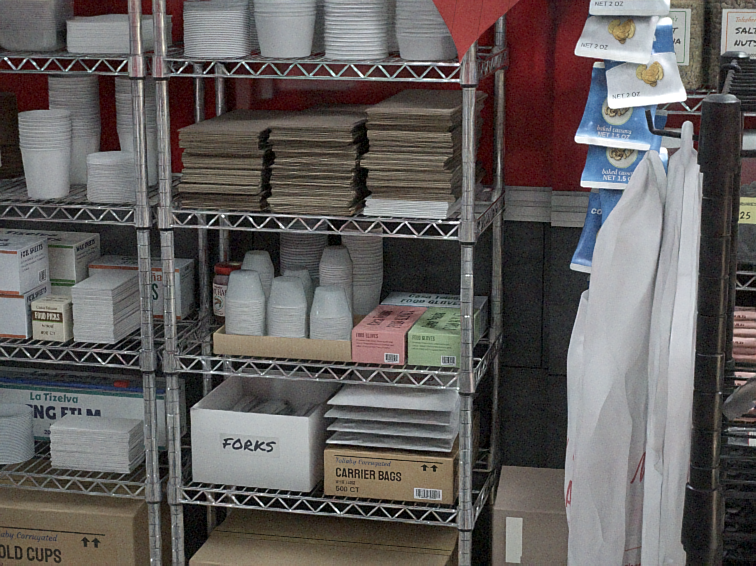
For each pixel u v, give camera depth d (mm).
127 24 2963
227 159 2933
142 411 3275
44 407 3328
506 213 3172
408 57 2827
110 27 2971
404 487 2994
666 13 2561
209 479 3096
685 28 2695
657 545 1117
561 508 2967
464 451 2928
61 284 3257
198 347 3411
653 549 1121
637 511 1213
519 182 3152
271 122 2904
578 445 1172
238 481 3080
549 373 3193
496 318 3193
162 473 3414
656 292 1161
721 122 978
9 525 3241
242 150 2913
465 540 2969
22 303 3116
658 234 1178
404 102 2907
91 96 3190
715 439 1029
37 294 3170
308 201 2897
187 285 3296
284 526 3305
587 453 1175
